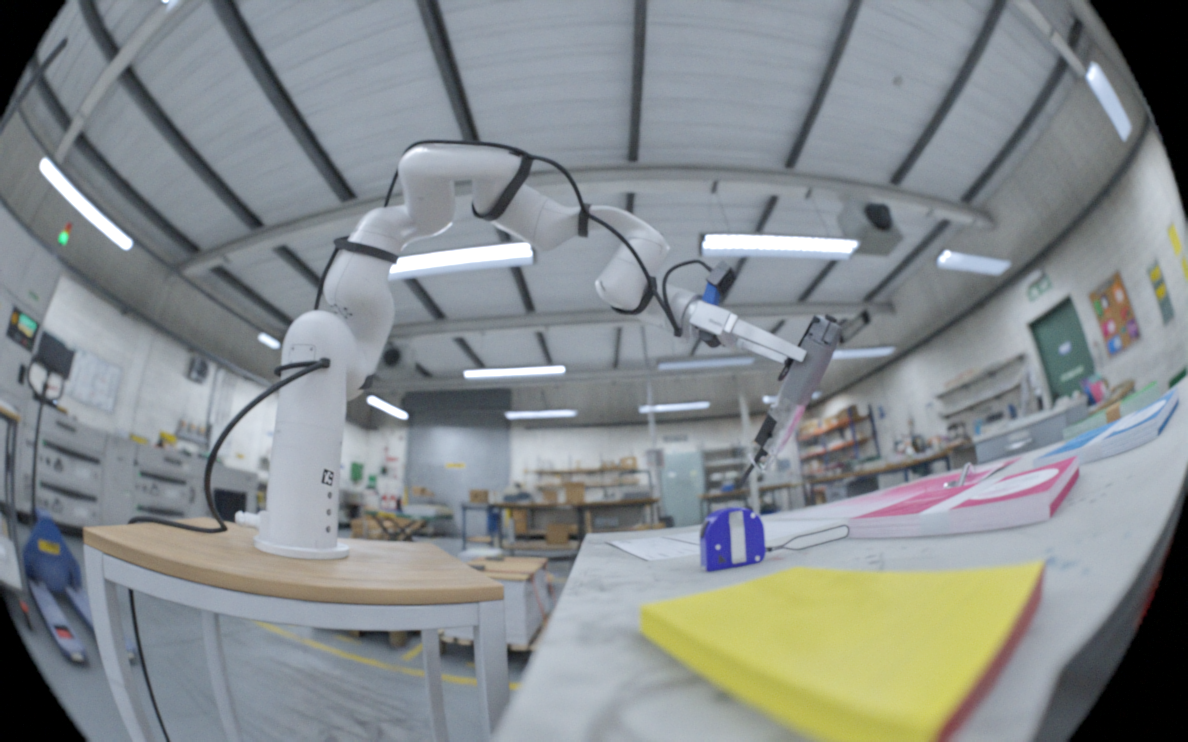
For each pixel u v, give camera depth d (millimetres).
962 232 3477
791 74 2182
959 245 3590
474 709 1048
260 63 1653
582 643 143
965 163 2479
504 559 2252
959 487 253
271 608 195
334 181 2967
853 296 5540
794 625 98
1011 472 280
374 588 251
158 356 3218
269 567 235
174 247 3247
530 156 509
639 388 9206
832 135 2677
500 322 5709
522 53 2189
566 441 8838
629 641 142
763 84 2347
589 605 207
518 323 5682
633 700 88
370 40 1843
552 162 483
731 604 138
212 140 2135
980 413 3375
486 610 293
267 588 199
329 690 943
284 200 3134
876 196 2865
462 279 4976
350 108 2356
